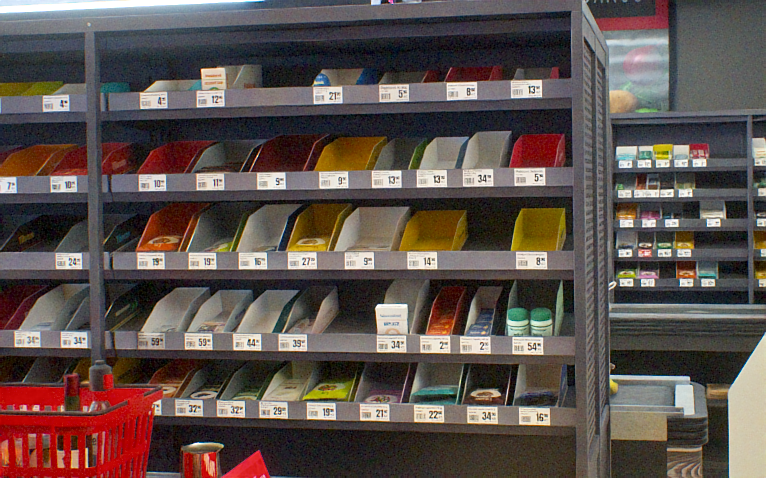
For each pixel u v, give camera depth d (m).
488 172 2.496
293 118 2.857
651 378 3.673
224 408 2.620
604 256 3.125
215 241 2.833
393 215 2.783
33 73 2.992
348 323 2.746
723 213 6.112
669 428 3.127
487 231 2.769
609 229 3.204
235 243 2.677
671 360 5.925
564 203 2.731
